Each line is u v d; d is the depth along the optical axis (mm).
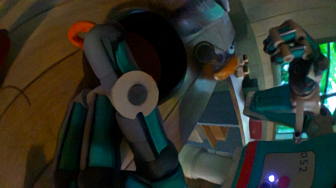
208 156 306
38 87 71
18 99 53
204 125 1041
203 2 119
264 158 179
